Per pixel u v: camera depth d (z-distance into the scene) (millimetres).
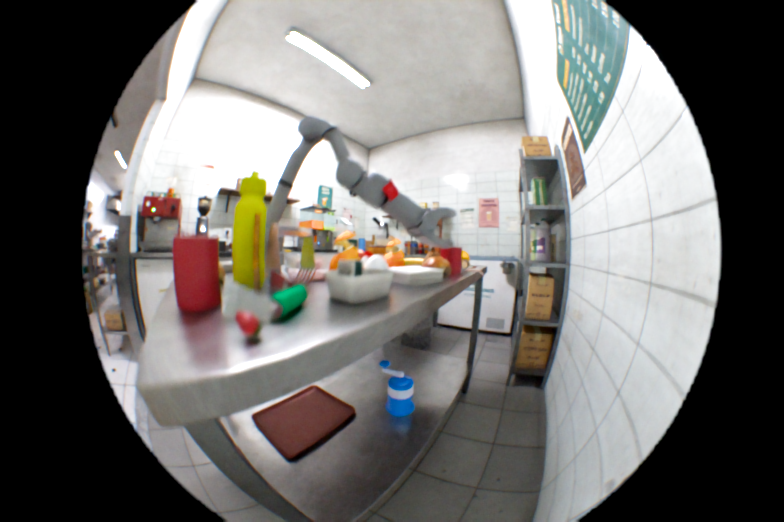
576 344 637
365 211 3792
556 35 282
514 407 852
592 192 560
